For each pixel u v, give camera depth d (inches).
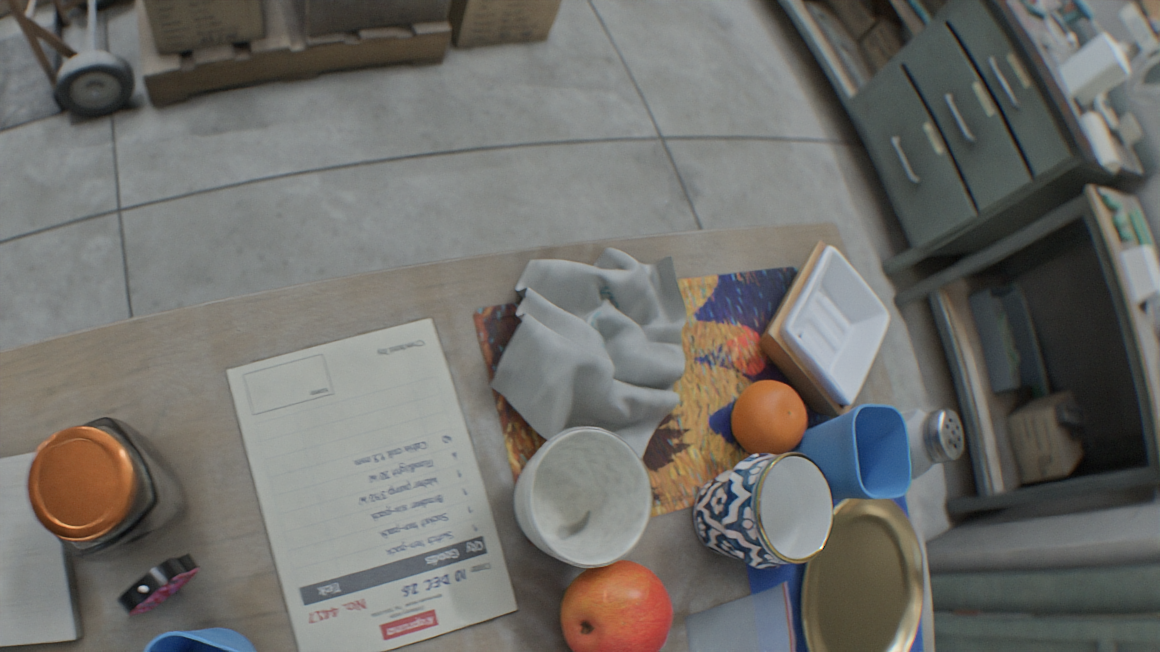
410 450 16.18
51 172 55.58
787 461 13.29
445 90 56.24
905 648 14.37
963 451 48.94
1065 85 20.15
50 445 12.33
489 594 15.53
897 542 15.28
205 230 54.00
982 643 34.30
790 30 58.81
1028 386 39.84
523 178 54.43
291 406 16.43
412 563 15.71
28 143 56.31
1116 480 23.39
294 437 16.30
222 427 16.47
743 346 16.54
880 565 15.22
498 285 16.99
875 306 14.84
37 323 52.94
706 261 17.06
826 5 51.93
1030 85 23.79
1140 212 19.68
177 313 17.02
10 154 56.16
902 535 15.19
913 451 13.29
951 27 31.65
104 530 12.04
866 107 46.66
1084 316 33.74
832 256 15.12
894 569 15.17
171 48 51.36
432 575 15.65
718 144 55.19
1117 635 17.77
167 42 50.48
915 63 37.13
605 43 57.47
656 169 54.60
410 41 53.17
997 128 29.93
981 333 43.04
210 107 56.32
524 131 55.33
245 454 16.34
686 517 15.80
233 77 54.64
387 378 16.50
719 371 16.43
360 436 16.27
